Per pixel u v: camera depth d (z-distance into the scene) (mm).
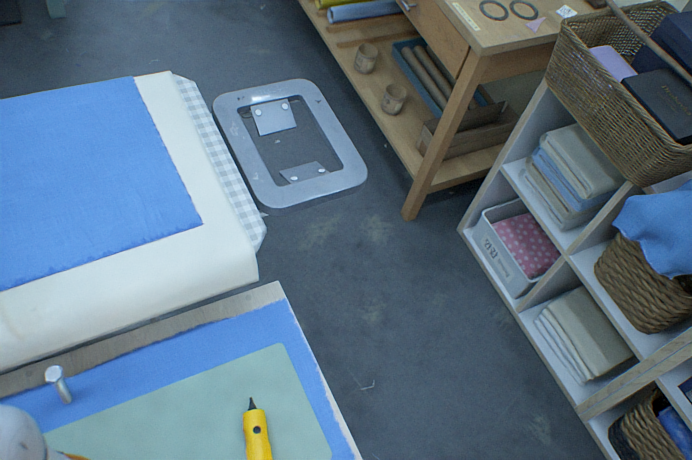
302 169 1163
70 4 2547
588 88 1510
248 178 1097
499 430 1872
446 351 1988
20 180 980
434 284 2126
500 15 1694
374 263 2125
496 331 2069
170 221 993
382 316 2014
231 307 1106
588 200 1705
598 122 1483
